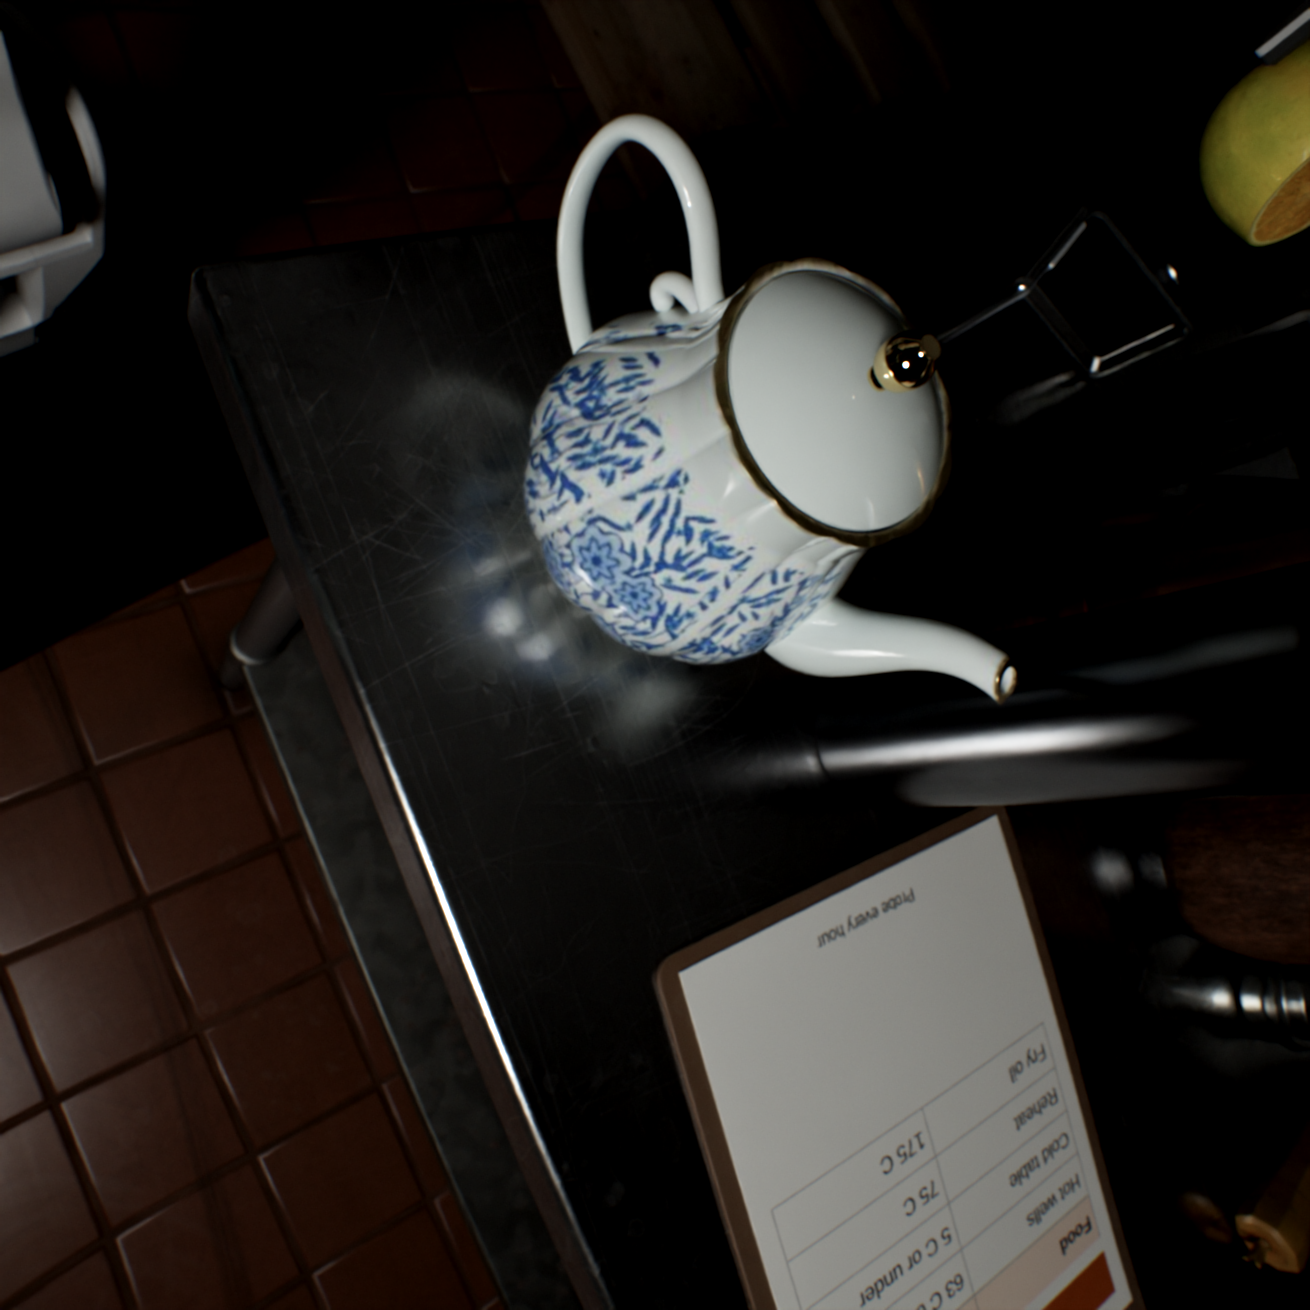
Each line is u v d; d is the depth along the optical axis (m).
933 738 0.393
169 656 1.137
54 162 0.558
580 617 0.414
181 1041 1.070
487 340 0.416
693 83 1.433
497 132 1.495
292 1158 1.101
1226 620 0.291
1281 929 0.484
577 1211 0.367
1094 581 0.541
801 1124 0.417
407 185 1.404
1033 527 0.573
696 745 0.431
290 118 1.329
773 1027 0.419
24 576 0.912
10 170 0.541
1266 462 0.727
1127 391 0.648
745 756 0.443
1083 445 0.612
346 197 1.351
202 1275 1.033
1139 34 2.601
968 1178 0.457
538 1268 0.970
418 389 0.396
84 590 0.940
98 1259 0.992
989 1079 0.474
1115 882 0.552
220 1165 1.062
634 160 1.571
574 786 0.398
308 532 0.364
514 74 1.530
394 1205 1.145
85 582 0.939
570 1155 0.370
